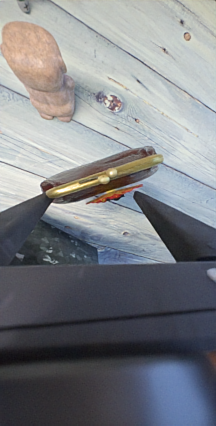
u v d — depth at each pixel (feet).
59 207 0.740
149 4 0.459
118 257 0.934
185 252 0.217
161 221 0.296
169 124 0.617
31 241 0.548
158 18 0.475
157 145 0.650
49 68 0.332
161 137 0.637
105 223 0.809
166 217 0.296
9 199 0.698
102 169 0.392
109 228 0.827
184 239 0.225
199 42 0.510
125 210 0.784
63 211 0.752
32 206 0.334
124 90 0.551
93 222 0.799
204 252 0.195
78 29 0.469
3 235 0.222
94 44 0.488
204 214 0.845
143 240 0.890
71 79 0.419
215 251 0.196
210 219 0.865
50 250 0.572
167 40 0.500
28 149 0.610
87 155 0.642
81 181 0.346
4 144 0.593
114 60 0.510
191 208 0.818
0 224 0.249
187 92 0.572
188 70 0.542
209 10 0.477
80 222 0.791
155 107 0.585
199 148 0.673
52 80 0.360
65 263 0.558
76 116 0.574
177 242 0.238
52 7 0.443
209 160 0.703
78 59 0.501
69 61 0.501
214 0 0.470
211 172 0.732
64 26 0.463
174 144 0.655
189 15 0.478
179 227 0.256
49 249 0.574
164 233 0.283
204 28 0.495
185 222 0.275
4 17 0.443
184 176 0.728
